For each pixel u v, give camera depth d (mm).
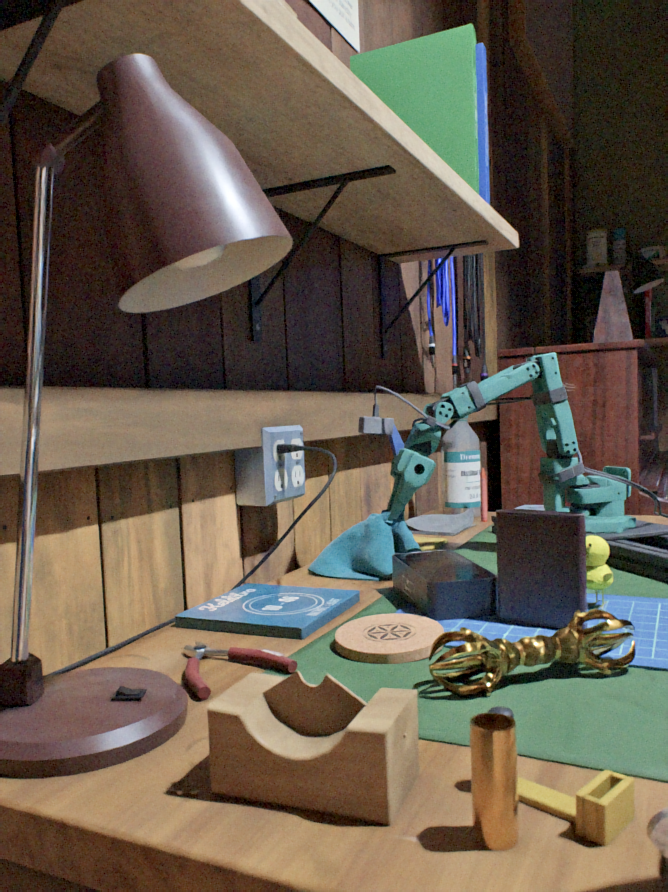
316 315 1196
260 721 423
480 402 976
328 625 751
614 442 1976
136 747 473
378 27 1443
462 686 545
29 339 501
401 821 389
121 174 453
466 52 1180
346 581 942
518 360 2069
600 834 360
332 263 1251
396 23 1532
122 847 388
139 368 807
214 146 463
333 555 995
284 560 1092
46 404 631
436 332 1764
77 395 663
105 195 463
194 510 893
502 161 2413
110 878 393
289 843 373
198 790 427
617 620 575
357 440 1337
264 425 956
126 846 386
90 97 685
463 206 1109
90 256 742
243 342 997
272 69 643
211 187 450
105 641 765
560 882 334
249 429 923
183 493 874
